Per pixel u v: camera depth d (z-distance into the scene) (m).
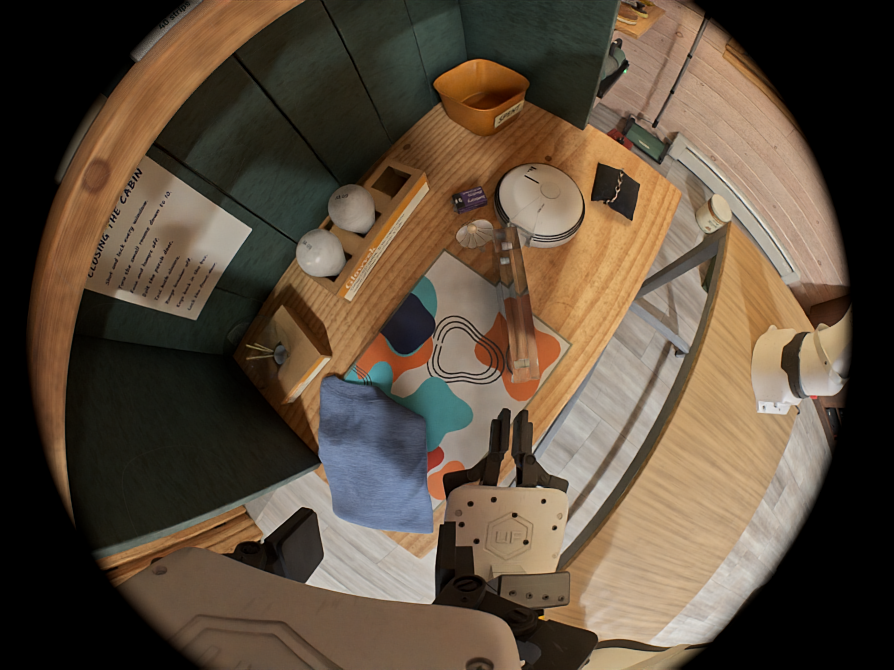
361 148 0.414
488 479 0.242
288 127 0.285
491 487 0.228
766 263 0.386
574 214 0.371
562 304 0.396
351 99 0.325
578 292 0.394
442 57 0.372
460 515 0.217
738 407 0.374
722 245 0.439
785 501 0.801
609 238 0.396
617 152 0.408
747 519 0.319
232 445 0.293
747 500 0.330
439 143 0.454
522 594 0.118
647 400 1.156
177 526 0.145
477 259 0.420
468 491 0.224
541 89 0.391
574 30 0.235
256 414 0.386
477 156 0.441
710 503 0.357
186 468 0.205
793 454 0.857
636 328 1.204
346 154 0.399
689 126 0.986
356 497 0.382
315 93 0.275
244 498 0.241
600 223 0.400
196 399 0.299
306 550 0.107
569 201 0.370
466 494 0.223
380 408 0.392
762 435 0.348
